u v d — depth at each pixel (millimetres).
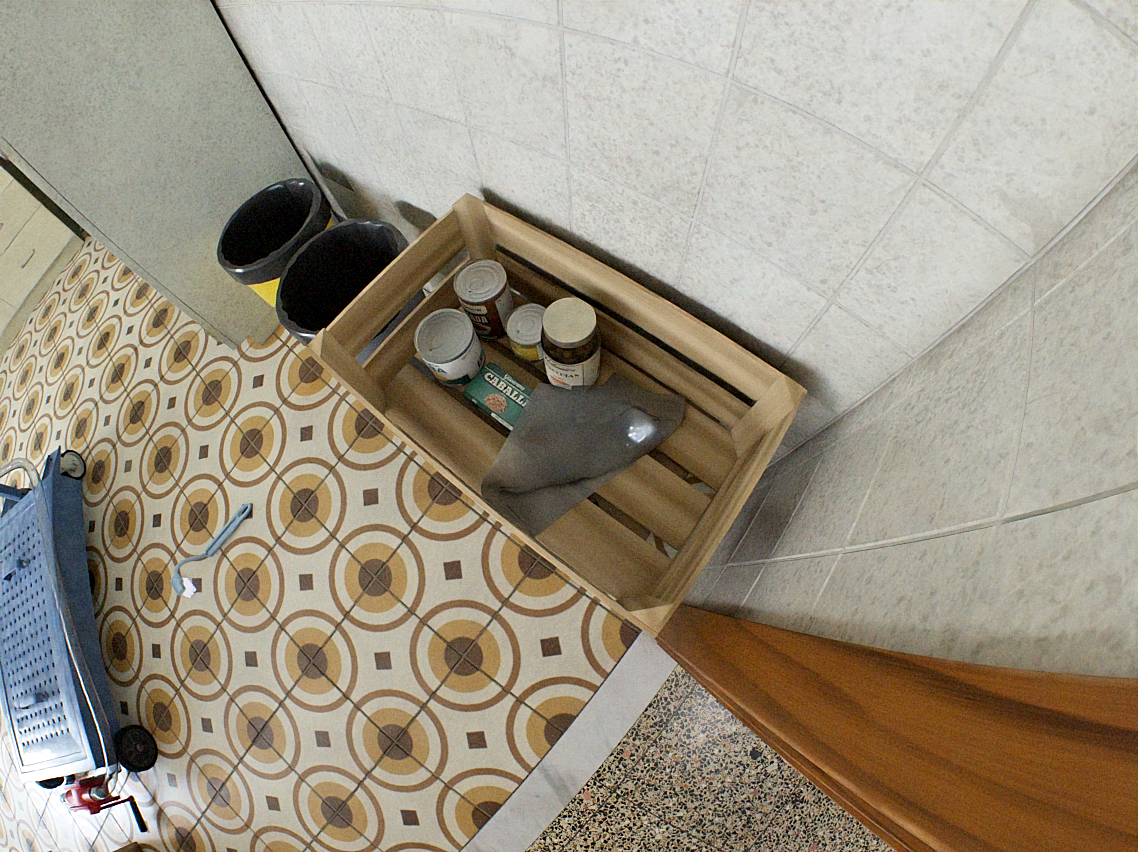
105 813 584
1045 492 125
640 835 658
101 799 499
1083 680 64
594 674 785
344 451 961
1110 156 116
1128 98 89
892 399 353
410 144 571
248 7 446
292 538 891
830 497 372
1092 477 102
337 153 735
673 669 782
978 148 178
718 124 295
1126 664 56
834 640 211
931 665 129
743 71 244
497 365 674
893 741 120
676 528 580
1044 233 180
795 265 360
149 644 788
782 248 355
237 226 765
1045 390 151
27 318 1257
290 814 661
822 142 252
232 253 744
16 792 529
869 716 142
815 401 494
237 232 770
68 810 558
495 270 608
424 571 865
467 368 625
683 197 381
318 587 853
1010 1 103
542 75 347
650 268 500
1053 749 59
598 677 783
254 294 961
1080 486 107
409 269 555
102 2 303
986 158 179
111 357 1113
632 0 240
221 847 606
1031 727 71
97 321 1181
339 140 684
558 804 689
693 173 350
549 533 584
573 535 582
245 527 901
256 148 742
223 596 841
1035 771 60
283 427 988
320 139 724
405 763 721
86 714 567
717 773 698
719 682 312
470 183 574
